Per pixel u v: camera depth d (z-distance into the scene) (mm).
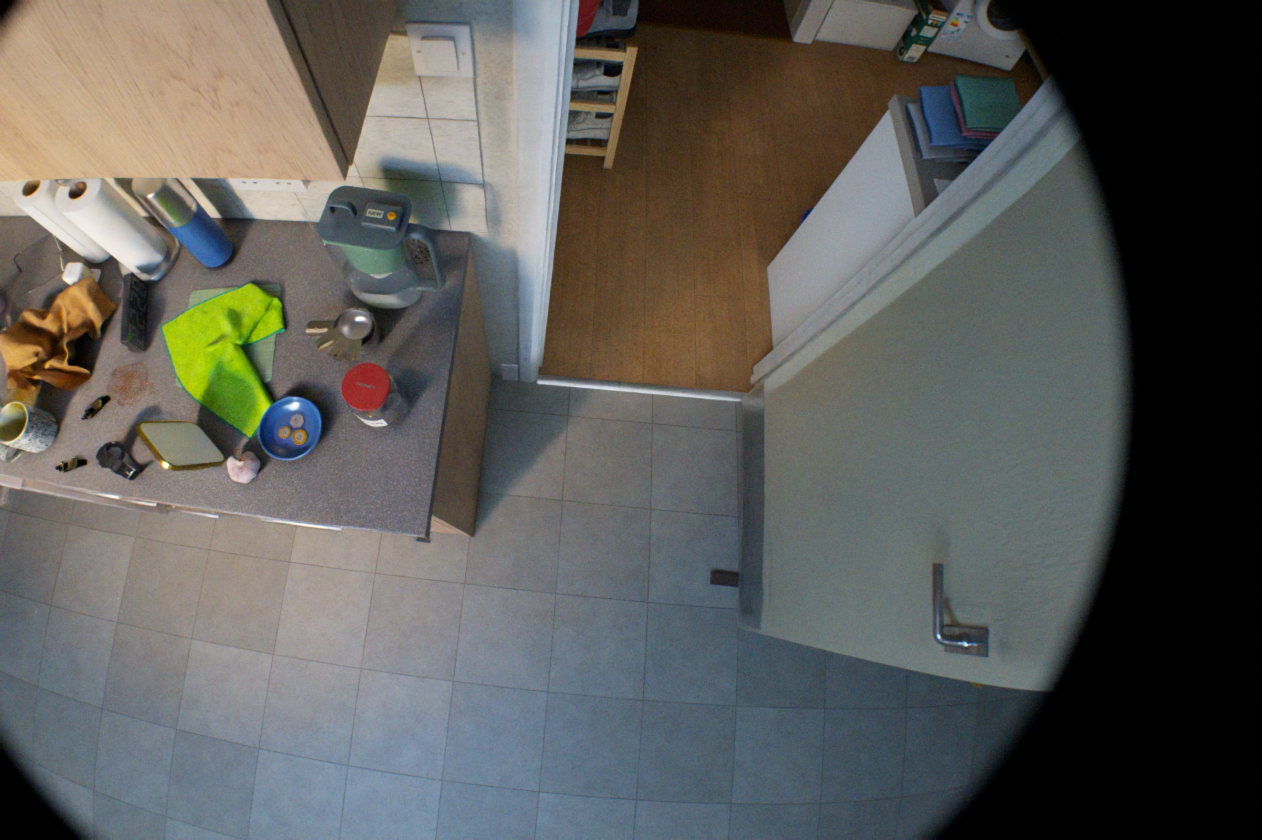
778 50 2499
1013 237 751
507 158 914
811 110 2369
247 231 1139
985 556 743
